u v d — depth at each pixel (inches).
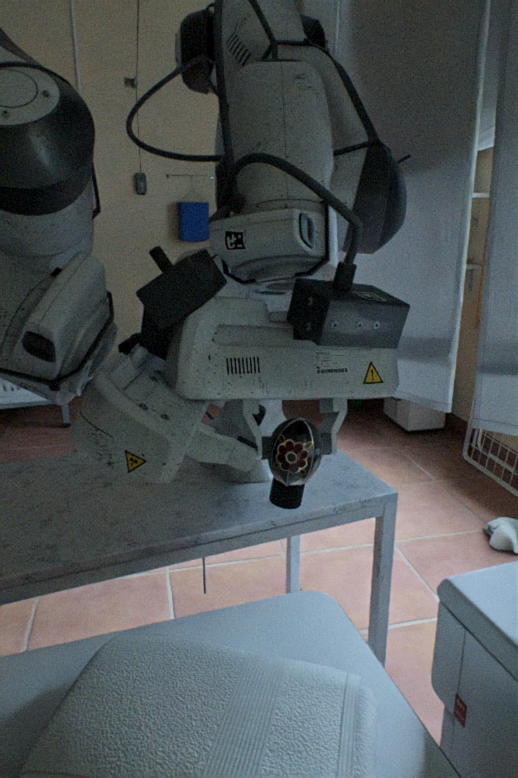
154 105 141.73
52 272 16.18
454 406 125.47
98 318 15.92
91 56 134.49
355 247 13.67
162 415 13.67
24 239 15.99
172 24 138.07
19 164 13.59
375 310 13.89
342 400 17.81
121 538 30.43
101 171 142.01
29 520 32.31
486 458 110.76
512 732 17.53
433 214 29.55
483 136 27.50
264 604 25.35
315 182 13.67
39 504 34.13
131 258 150.09
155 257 15.00
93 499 34.72
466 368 119.82
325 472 38.30
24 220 15.25
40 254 16.78
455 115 26.69
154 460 13.18
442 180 28.30
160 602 69.33
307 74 16.86
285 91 16.44
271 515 32.74
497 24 25.92
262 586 72.28
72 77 134.43
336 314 13.45
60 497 34.99
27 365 14.94
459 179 26.60
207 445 14.75
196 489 35.95
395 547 80.93
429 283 30.39
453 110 26.86
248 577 74.11
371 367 18.06
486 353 24.50
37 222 15.45
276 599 25.69
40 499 34.75
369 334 14.16
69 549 29.43
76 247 17.54
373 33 36.35
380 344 14.47
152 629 23.83
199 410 15.09
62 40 131.75
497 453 110.47
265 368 16.30
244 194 16.75
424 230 30.81
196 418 14.57
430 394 30.70
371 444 117.96
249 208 16.47
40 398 124.78
